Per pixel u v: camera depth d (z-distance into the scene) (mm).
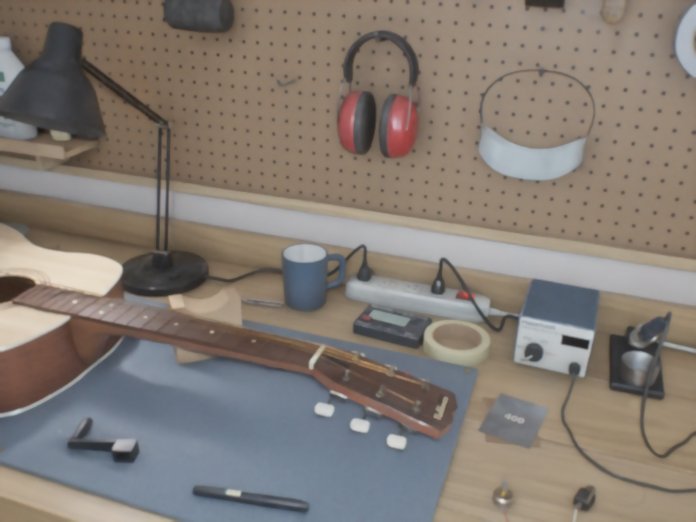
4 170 1495
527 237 1103
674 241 1036
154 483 795
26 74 898
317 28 1086
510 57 1007
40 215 1459
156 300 1201
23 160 1396
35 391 911
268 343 870
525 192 1082
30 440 856
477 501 792
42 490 790
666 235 1037
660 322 857
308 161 1188
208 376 988
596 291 1082
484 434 899
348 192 1187
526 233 1107
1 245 1130
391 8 1035
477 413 937
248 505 768
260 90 1163
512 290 1163
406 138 1038
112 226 1404
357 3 1049
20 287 1211
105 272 1051
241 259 1329
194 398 941
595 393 986
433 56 1043
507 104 1036
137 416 903
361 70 1090
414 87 1073
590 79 983
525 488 812
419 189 1140
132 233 1394
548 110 1019
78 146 1278
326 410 795
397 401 809
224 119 1209
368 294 1199
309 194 1214
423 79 1063
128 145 1302
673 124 971
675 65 939
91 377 979
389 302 1191
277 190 1233
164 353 1039
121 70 1239
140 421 894
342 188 1187
